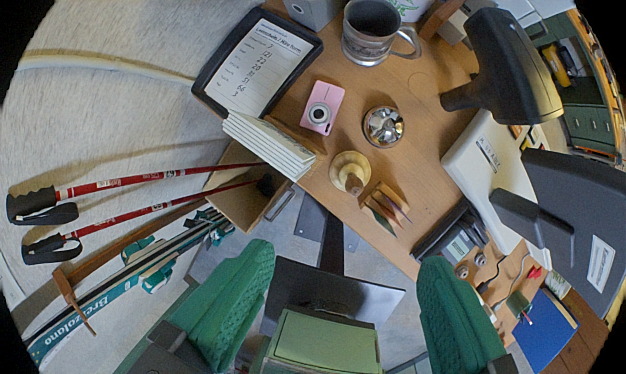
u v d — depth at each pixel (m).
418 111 0.343
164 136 0.406
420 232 0.410
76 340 0.222
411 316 1.625
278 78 0.352
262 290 0.099
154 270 0.481
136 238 0.518
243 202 1.025
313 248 1.523
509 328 0.476
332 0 0.244
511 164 0.288
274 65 0.345
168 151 0.462
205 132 0.575
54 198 0.121
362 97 0.351
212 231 0.831
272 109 0.371
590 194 0.054
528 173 0.163
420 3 0.206
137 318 0.933
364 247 1.471
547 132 0.942
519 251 0.385
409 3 0.216
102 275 0.392
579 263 0.090
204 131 0.565
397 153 0.372
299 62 0.339
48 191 0.108
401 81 0.331
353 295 0.505
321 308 0.481
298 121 0.379
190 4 0.184
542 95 0.092
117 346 0.693
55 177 0.133
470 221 0.332
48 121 0.078
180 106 0.386
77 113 0.134
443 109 0.333
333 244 0.924
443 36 0.261
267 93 0.363
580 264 0.087
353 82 0.345
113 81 0.173
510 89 0.121
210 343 0.051
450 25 0.218
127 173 0.348
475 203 0.332
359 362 0.331
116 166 0.299
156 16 0.152
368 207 0.384
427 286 0.088
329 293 0.511
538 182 0.149
